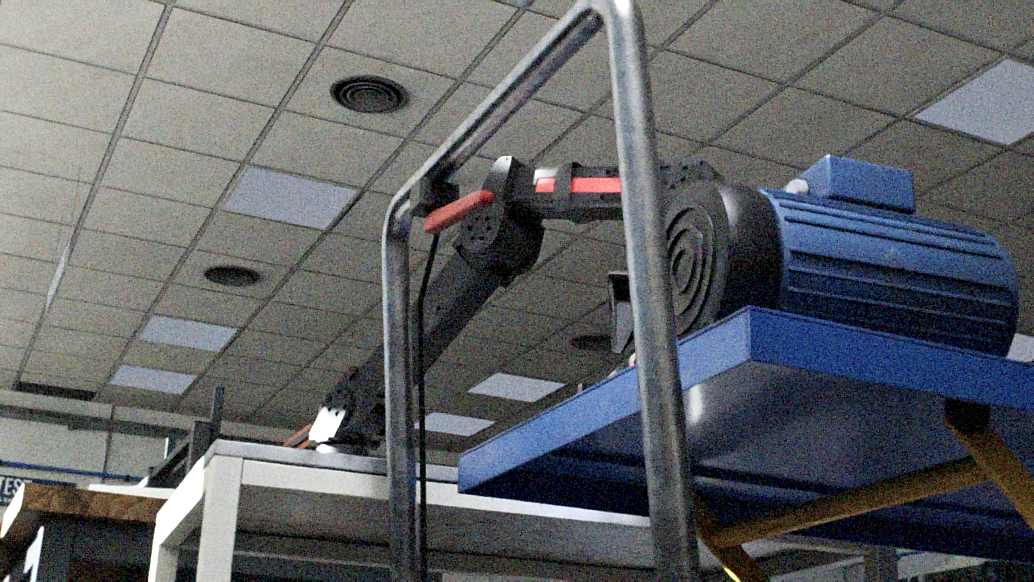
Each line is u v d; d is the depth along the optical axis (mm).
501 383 9415
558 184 1449
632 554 1725
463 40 5101
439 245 7059
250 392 9853
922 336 1074
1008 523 1490
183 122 5811
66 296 7985
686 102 5508
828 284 1041
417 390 9664
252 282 7648
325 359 9022
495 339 8509
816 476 1331
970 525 1507
